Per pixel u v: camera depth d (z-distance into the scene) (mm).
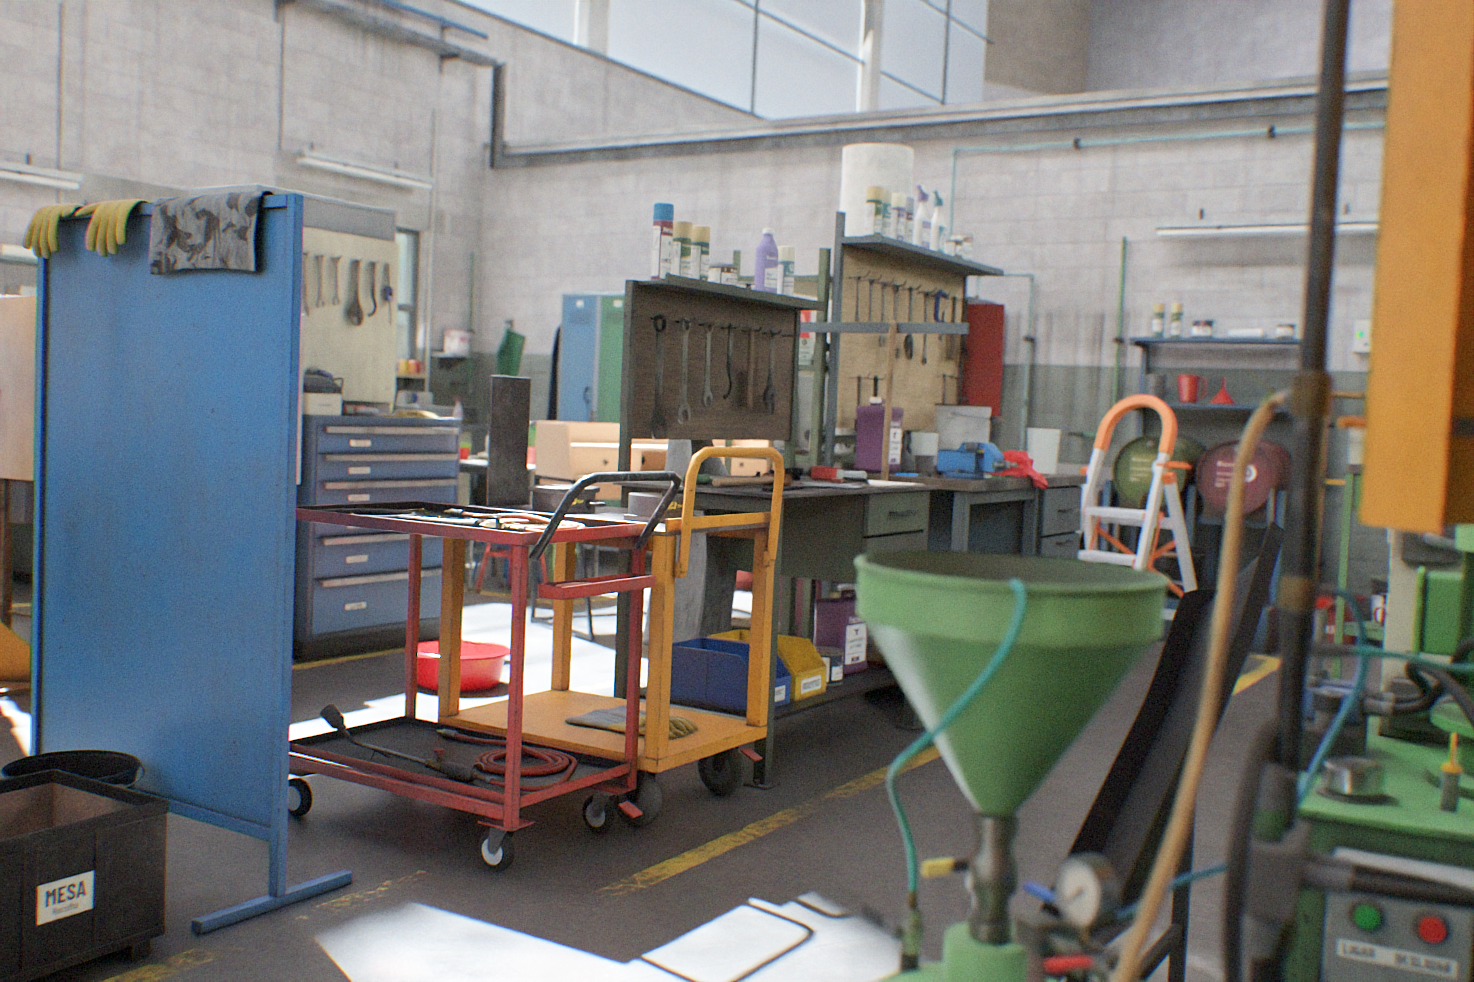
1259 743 1239
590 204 10385
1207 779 4475
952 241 5991
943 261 5835
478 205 10891
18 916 2491
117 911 2661
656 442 7366
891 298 5776
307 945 2817
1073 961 1289
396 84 10099
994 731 1421
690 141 9810
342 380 6121
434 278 10546
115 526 3286
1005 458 5671
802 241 9454
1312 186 1379
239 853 3355
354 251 6377
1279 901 1287
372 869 3284
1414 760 2106
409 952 2804
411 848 3448
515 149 10750
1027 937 1404
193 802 3161
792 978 2759
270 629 3011
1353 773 1847
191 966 2690
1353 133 7643
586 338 9753
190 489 3140
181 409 3150
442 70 10464
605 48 12076
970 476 5168
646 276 10135
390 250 6560
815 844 3622
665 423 4482
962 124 8760
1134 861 1892
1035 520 5740
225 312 3064
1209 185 8049
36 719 3455
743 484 4337
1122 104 8300
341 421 5841
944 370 6268
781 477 3940
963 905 3216
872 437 5335
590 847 3517
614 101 12229
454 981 2675
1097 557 6702
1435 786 1952
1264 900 1294
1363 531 7664
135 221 3220
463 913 3029
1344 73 1363
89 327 3321
